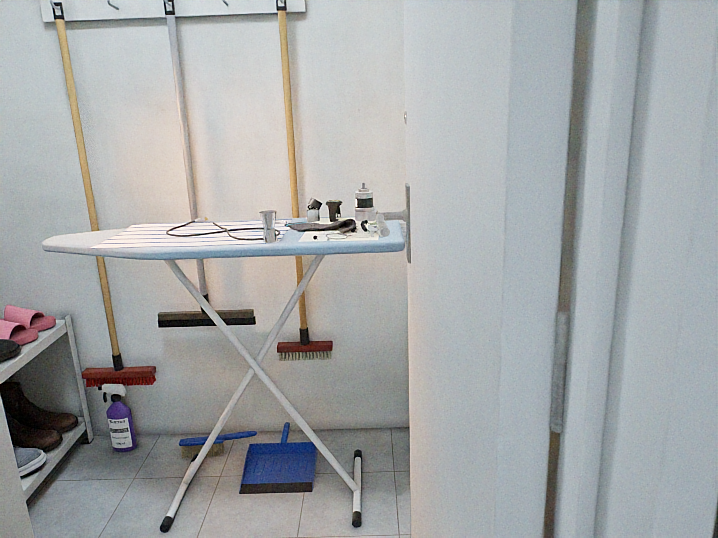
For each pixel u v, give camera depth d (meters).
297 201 1.947
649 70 0.274
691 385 0.263
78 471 2.060
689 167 0.243
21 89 1.905
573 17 0.348
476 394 0.504
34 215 2.025
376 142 1.948
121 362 2.123
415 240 1.004
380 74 1.886
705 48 0.228
